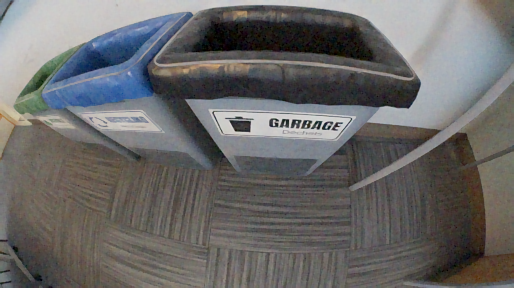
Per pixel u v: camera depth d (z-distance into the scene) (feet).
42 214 1.769
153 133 1.279
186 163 2.056
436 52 0.965
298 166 1.796
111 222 1.885
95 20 0.918
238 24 0.974
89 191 2.114
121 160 2.396
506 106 0.958
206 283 1.531
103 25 0.994
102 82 0.634
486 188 1.326
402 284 1.247
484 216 1.177
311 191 2.092
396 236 1.658
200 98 0.719
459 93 1.278
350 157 2.288
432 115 1.790
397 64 0.582
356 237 1.740
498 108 1.145
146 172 2.289
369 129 2.328
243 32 1.028
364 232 1.759
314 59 0.568
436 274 1.157
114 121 1.119
